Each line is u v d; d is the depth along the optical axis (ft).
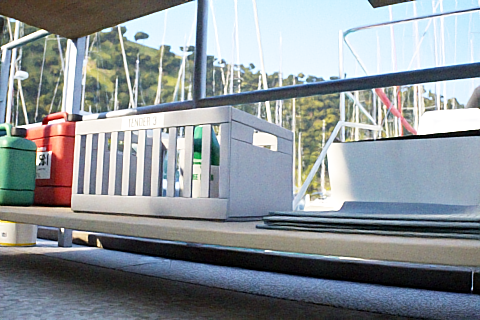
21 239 5.083
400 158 6.705
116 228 2.104
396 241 1.361
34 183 4.114
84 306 2.460
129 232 2.049
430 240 1.408
